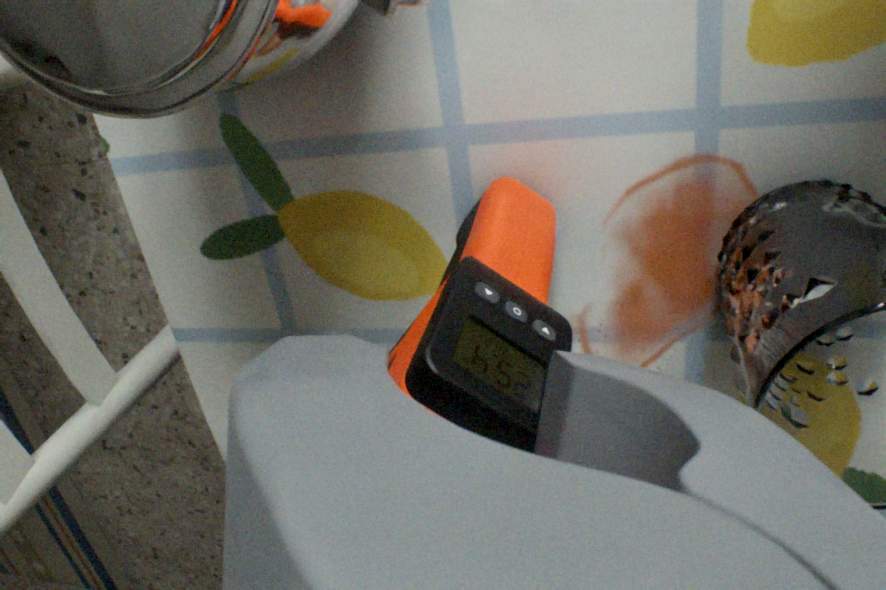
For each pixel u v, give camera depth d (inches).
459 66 10.29
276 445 2.94
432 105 10.69
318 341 5.28
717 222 10.57
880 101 9.13
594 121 10.24
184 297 13.84
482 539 2.42
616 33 9.54
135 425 63.06
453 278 7.45
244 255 12.96
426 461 2.96
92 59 6.34
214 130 11.77
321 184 11.83
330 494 2.60
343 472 2.78
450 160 11.08
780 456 3.36
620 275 11.41
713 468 3.16
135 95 6.89
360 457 2.92
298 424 3.17
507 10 9.73
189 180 12.40
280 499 2.55
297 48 7.73
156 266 13.60
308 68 10.84
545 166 10.77
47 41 6.35
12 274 22.37
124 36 6.14
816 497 2.96
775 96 9.44
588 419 4.91
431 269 12.18
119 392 25.48
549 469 3.00
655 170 10.39
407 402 3.58
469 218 10.79
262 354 4.56
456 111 10.65
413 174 11.35
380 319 12.98
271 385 3.66
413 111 10.81
